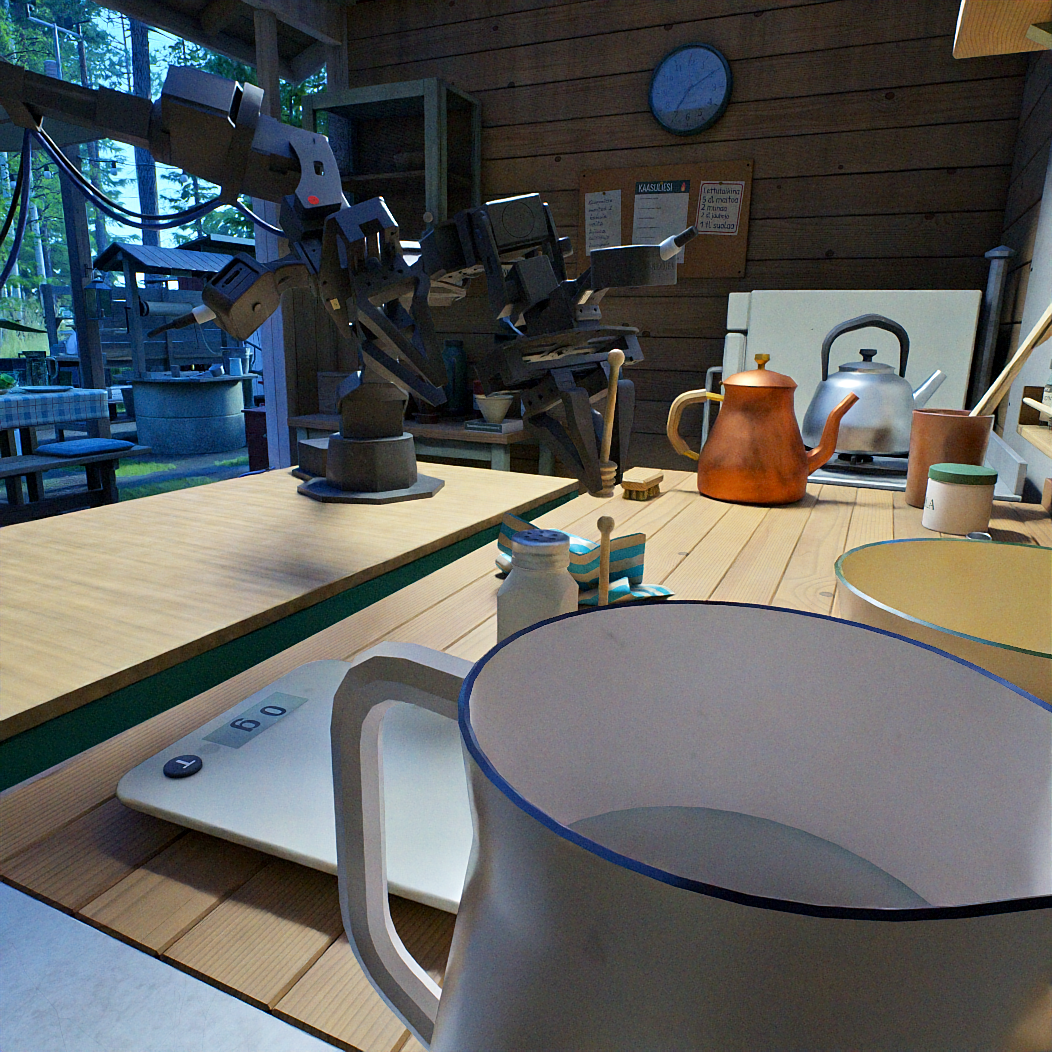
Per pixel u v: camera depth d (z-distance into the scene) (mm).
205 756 391
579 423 549
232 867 338
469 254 611
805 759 180
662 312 2455
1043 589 492
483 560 790
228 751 396
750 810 193
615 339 619
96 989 274
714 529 928
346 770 195
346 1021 264
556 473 2734
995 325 1640
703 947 90
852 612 413
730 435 1065
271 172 571
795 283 2273
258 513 1009
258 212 2602
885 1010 89
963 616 509
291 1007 269
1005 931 86
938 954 86
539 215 584
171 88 522
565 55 2408
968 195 2047
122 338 6999
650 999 97
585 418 554
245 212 592
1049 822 128
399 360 2918
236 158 554
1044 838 127
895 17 2029
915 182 2091
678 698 184
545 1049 109
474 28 2511
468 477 1273
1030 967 90
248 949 294
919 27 2012
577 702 175
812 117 2161
